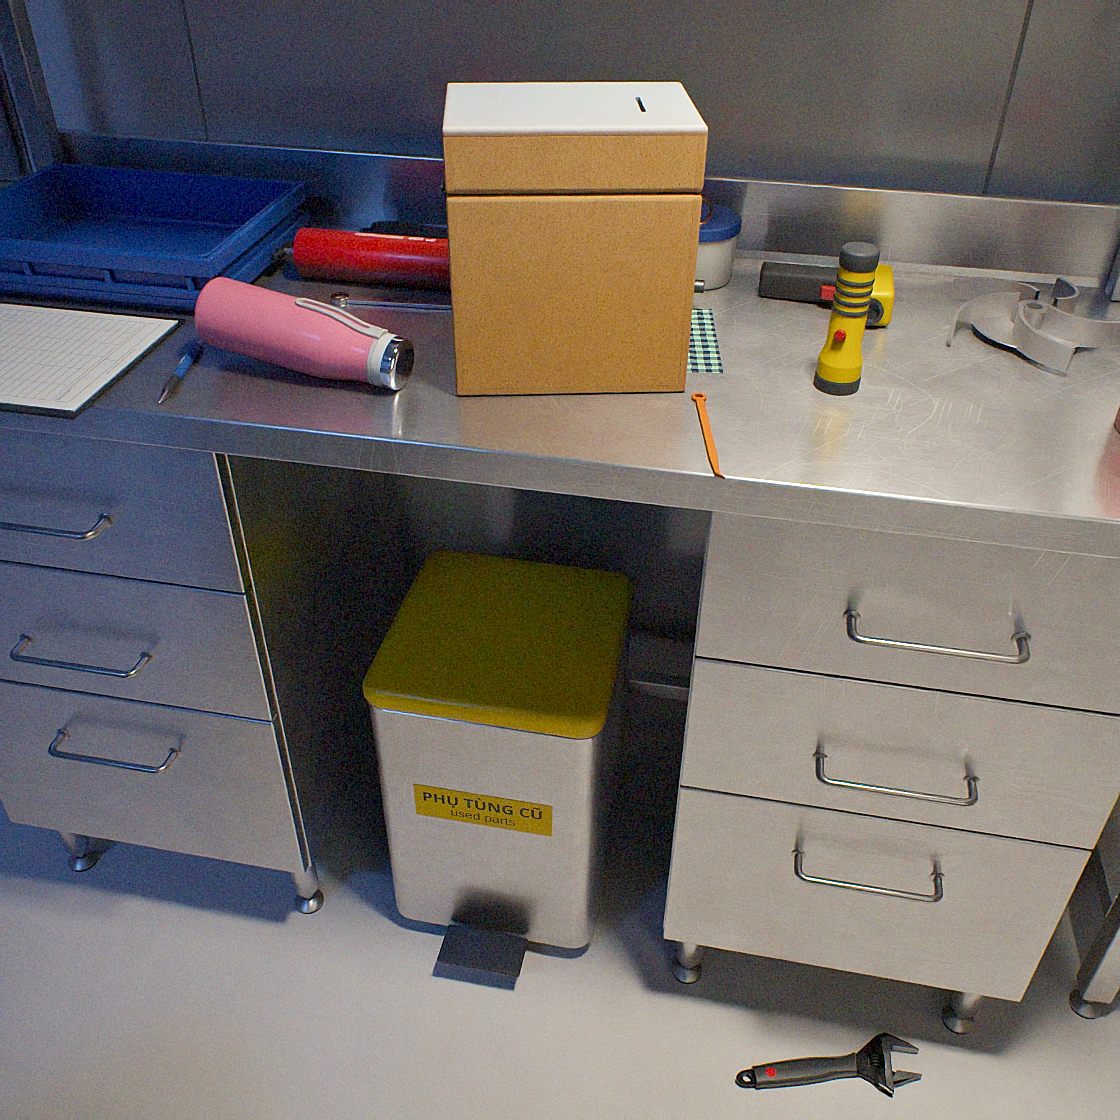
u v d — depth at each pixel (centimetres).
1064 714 107.8
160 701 134.3
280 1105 140.3
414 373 111.1
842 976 156.0
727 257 127.9
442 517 180.7
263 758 137.0
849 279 101.7
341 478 144.7
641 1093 142.1
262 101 144.9
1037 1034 149.2
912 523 94.8
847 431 102.5
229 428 103.3
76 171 143.0
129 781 145.5
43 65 148.0
